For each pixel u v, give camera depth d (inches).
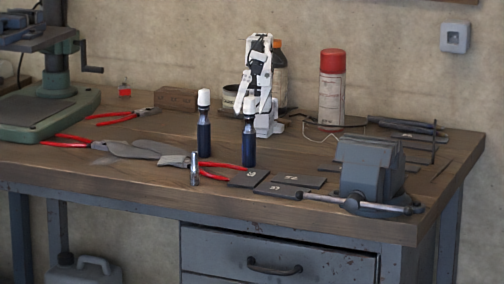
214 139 113.26
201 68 126.72
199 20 125.16
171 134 114.70
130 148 109.83
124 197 102.88
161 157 106.68
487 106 115.83
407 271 107.62
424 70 117.28
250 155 105.12
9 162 106.64
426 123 116.69
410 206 89.22
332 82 113.91
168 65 128.14
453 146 111.91
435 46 116.12
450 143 112.77
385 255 96.65
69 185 104.77
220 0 123.56
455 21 113.54
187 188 100.54
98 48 130.89
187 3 125.12
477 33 114.09
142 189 101.93
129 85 126.24
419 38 116.51
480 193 118.72
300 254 99.73
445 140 112.83
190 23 125.67
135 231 136.05
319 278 99.71
